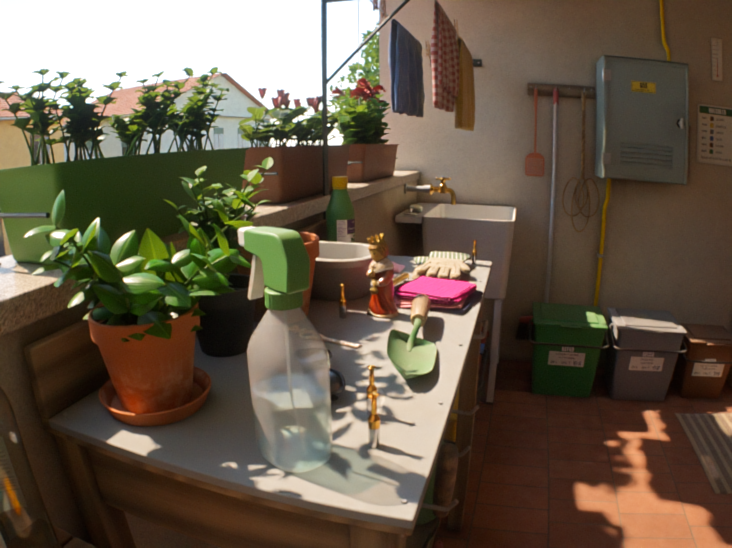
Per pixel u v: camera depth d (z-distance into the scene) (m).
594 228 2.413
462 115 1.891
